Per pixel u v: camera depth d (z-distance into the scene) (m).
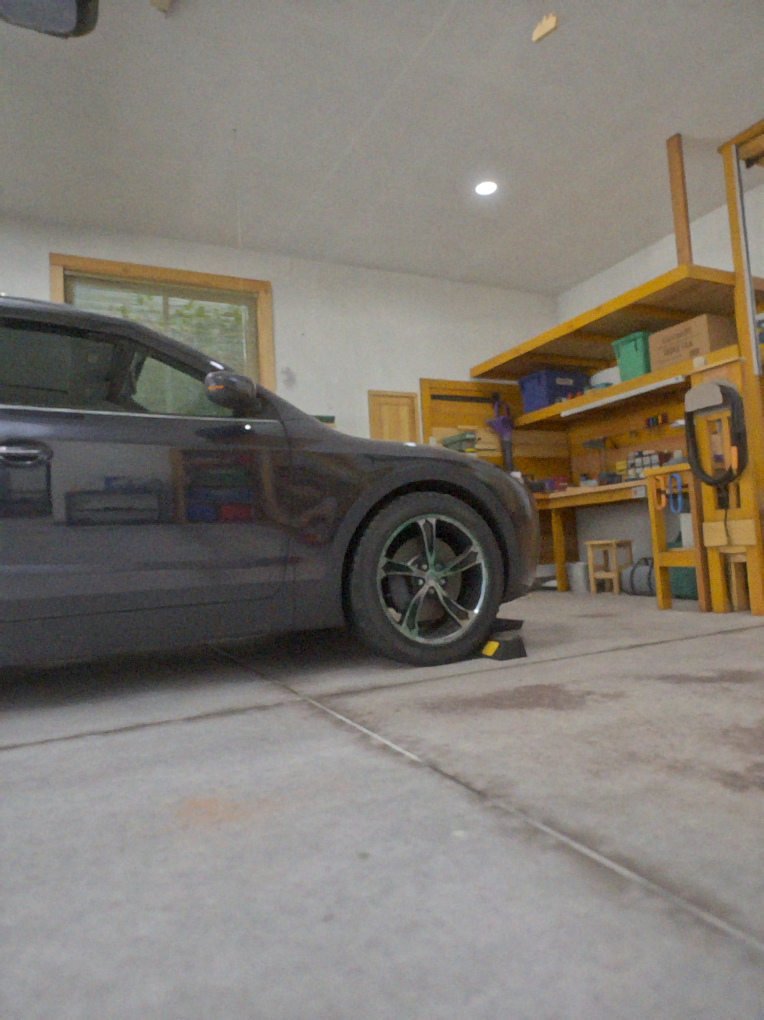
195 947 0.836
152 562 2.280
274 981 0.760
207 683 2.603
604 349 5.855
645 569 5.183
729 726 1.639
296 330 5.574
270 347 5.440
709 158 4.492
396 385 5.952
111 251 4.973
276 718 1.982
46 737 1.916
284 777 1.453
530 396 6.317
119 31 3.133
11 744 1.861
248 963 0.796
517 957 0.778
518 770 1.412
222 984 0.760
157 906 0.940
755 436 4.173
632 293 4.477
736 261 4.265
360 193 4.679
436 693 2.193
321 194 4.662
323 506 2.534
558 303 6.883
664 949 0.777
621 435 6.121
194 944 0.842
